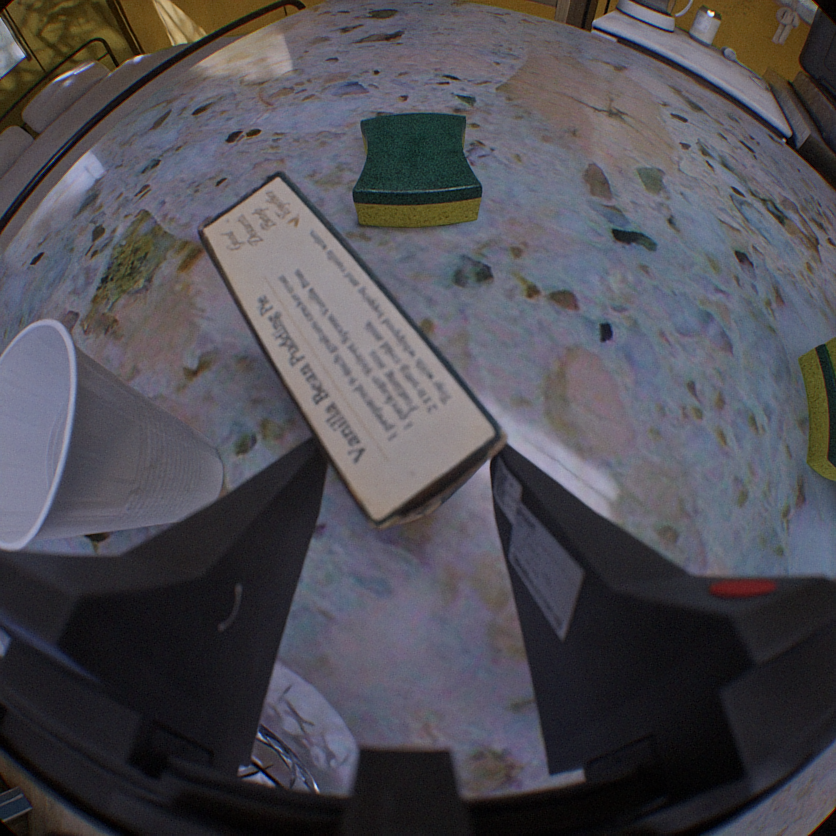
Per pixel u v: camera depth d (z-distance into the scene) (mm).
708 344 171
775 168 230
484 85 245
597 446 159
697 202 203
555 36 296
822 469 140
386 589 147
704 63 343
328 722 130
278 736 128
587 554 51
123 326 190
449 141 181
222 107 259
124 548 153
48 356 87
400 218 188
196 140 243
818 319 175
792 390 161
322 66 270
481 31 294
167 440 116
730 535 143
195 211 212
